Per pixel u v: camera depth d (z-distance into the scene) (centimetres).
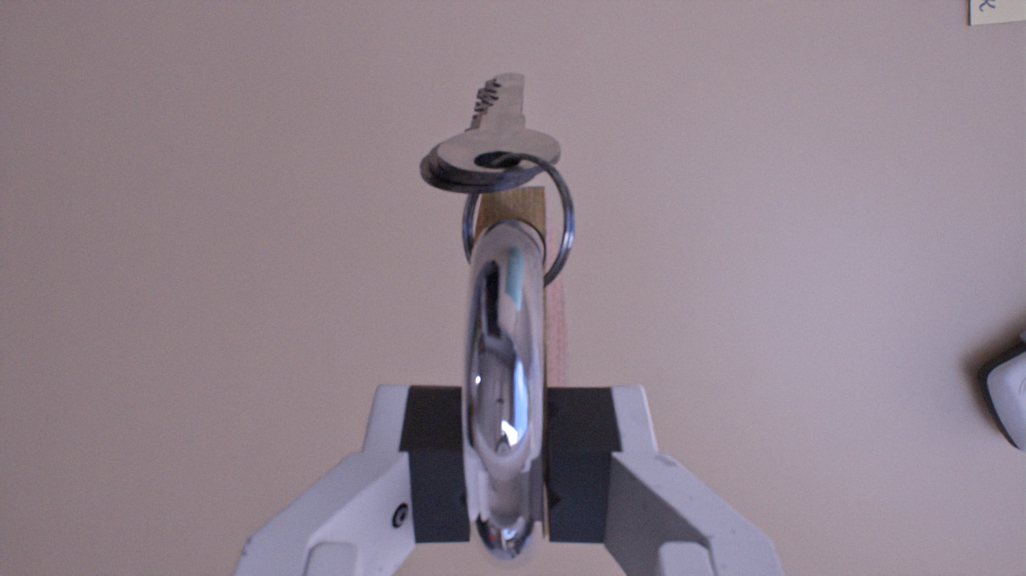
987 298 34.8
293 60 36.1
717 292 35.8
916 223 34.6
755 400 36.3
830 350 35.7
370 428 11.9
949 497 36.1
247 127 36.7
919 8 33.4
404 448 11.6
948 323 35.1
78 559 40.6
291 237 37.3
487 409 9.9
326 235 37.1
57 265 38.5
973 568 36.5
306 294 37.6
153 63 36.7
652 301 36.1
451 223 36.5
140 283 38.3
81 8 36.7
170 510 39.8
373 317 37.4
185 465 39.4
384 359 37.7
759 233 35.3
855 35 33.8
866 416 36.0
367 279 37.2
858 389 35.8
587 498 12.0
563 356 14.7
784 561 37.2
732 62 34.4
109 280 38.4
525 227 11.9
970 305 34.9
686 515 10.4
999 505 36.0
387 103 36.0
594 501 12.1
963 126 33.9
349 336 37.7
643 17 34.5
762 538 10.1
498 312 10.2
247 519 39.4
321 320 37.7
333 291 37.4
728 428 36.6
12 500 40.5
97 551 40.4
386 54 35.7
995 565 36.3
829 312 35.5
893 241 34.8
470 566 38.7
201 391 38.7
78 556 40.6
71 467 39.9
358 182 36.6
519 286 10.5
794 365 35.9
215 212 37.4
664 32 34.5
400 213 36.6
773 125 34.6
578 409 12.4
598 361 36.7
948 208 34.4
